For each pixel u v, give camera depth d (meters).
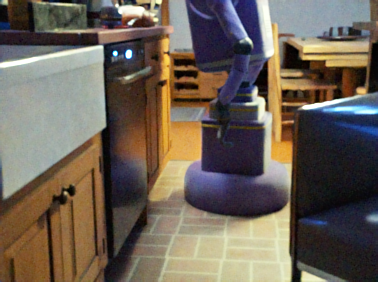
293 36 5.278
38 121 1.105
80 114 1.373
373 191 1.464
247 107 2.598
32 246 1.168
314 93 4.871
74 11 1.771
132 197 2.123
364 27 2.517
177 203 2.759
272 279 1.952
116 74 1.838
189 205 2.728
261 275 1.982
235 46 2.329
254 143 2.592
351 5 6.088
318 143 1.356
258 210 2.590
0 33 1.576
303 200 1.388
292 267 1.443
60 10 1.686
